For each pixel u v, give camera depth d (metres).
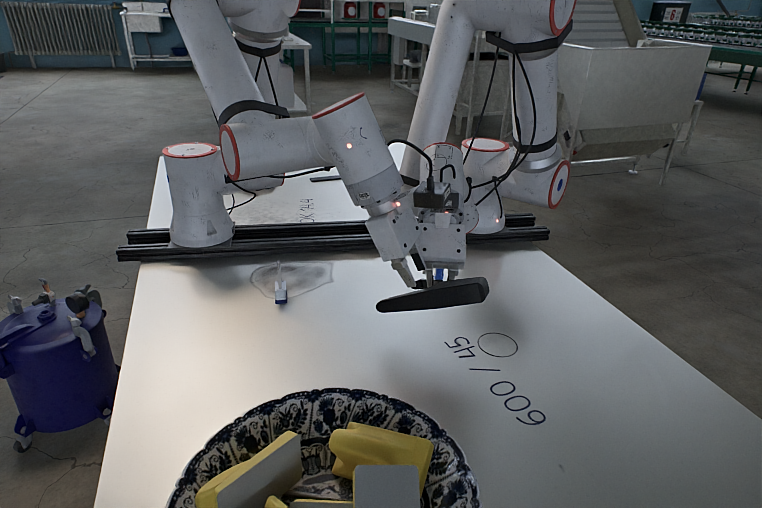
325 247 1.277
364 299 1.093
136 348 0.930
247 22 0.969
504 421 0.796
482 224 1.304
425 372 0.891
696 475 0.720
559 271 1.225
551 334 1.000
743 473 0.726
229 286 1.125
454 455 0.650
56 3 8.140
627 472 0.720
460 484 0.621
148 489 0.676
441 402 0.828
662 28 7.235
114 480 0.687
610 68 3.542
